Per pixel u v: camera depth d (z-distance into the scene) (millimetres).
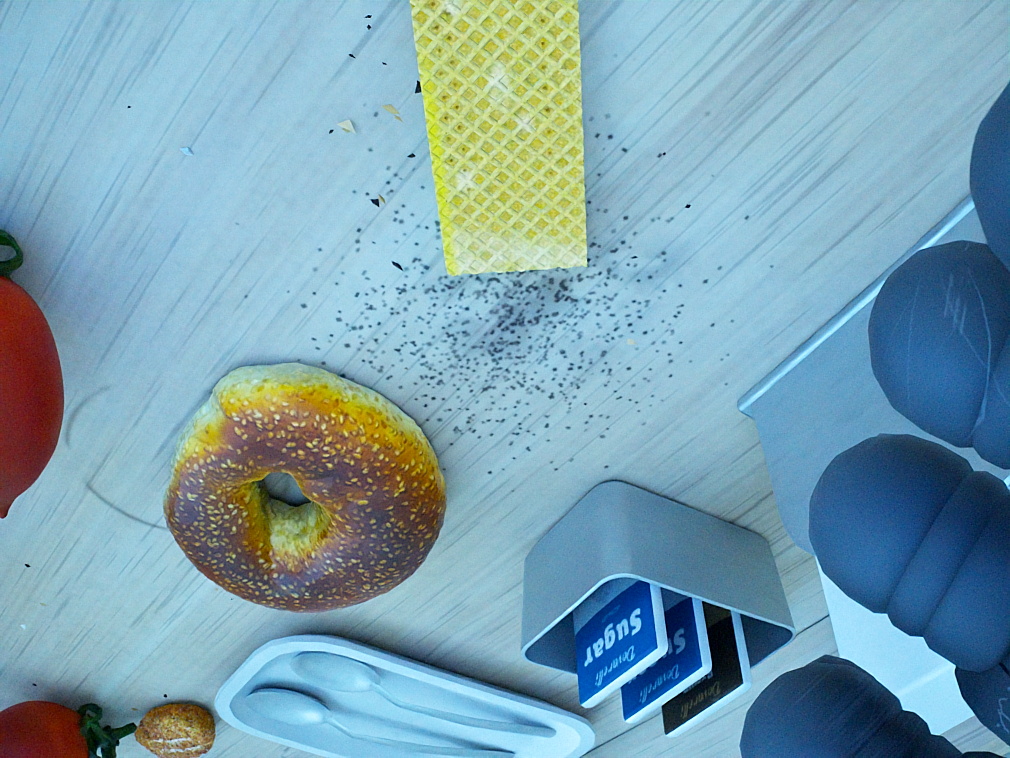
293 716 459
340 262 288
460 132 246
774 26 240
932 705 242
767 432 311
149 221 276
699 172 270
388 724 472
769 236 285
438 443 340
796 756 75
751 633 371
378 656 409
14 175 263
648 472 353
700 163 268
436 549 380
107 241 280
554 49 230
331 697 453
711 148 265
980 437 60
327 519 333
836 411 288
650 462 349
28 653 437
